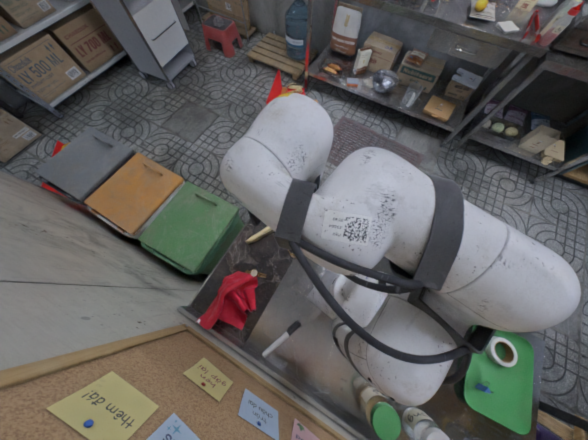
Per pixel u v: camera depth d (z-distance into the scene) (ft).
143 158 3.664
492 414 1.851
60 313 1.101
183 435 0.788
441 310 0.681
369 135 6.324
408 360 0.513
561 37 3.723
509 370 1.984
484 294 0.481
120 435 0.675
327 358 2.006
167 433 0.763
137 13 5.234
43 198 3.185
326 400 1.890
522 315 0.459
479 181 5.800
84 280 1.559
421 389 0.619
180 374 1.114
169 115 6.548
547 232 5.278
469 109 6.522
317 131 0.599
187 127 6.382
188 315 1.981
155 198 3.385
